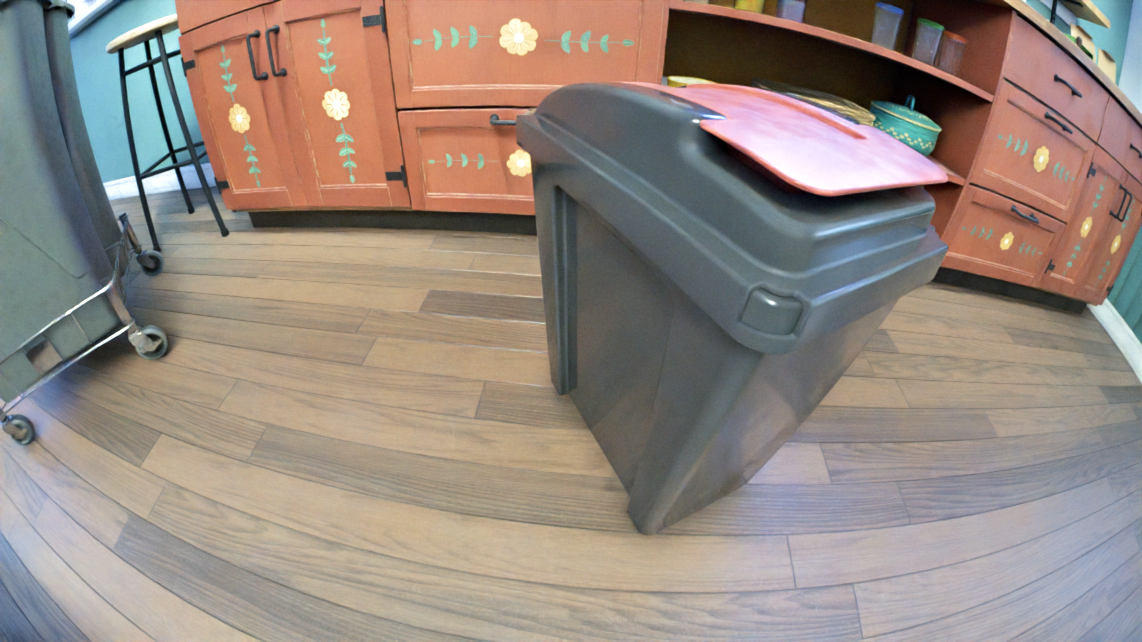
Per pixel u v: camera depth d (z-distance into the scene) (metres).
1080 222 0.712
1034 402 0.661
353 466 0.602
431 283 0.965
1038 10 0.630
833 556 0.488
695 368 0.309
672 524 0.542
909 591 0.425
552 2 0.714
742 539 0.523
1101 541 0.337
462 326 0.854
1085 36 0.511
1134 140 0.434
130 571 0.399
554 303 0.593
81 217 0.548
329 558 0.488
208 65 0.803
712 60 1.113
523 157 0.941
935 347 0.820
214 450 0.594
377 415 0.679
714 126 0.236
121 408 0.630
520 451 0.638
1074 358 0.770
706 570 0.493
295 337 0.817
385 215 1.142
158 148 1.443
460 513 0.557
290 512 0.532
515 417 0.688
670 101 0.276
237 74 0.825
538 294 0.938
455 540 0.525
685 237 0.254
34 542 0.350
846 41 0.659
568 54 0.781
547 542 0.529
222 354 0.769
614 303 0.448
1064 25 0.596
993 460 0.566
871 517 0.526
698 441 0.338
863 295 0.232
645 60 0.763
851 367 0.774
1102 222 0.666
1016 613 0.333
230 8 0.702
